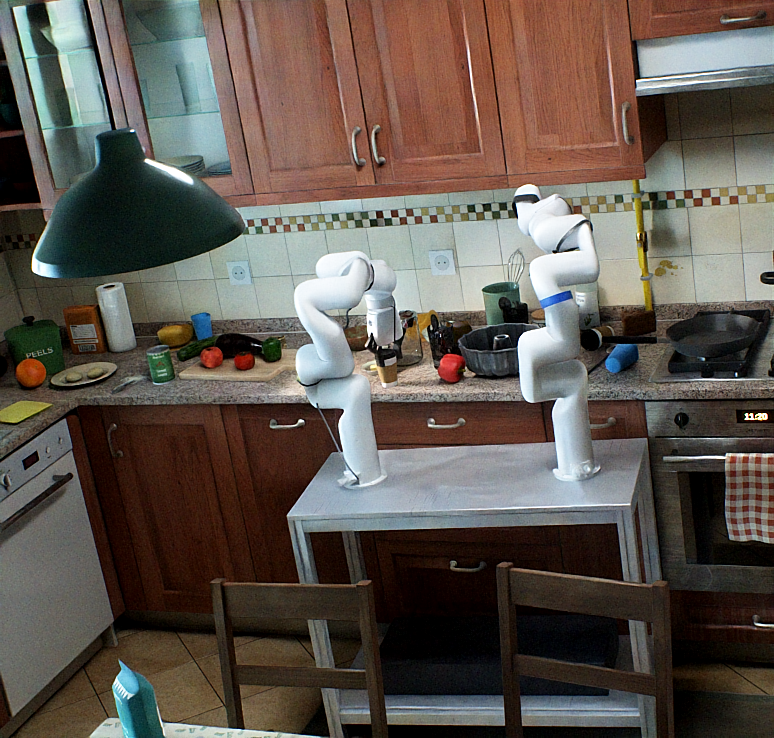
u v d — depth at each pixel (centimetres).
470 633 425.1
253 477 469.3
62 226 209.9
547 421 422.7
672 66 401.6
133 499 490.2
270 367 470.4
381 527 391.6
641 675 306.7
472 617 433.8
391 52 425.7
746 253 441.9
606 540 430.1
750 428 398.4
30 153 484.6
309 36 433.2
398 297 490.5
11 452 452.2
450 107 425.2
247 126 451.5
